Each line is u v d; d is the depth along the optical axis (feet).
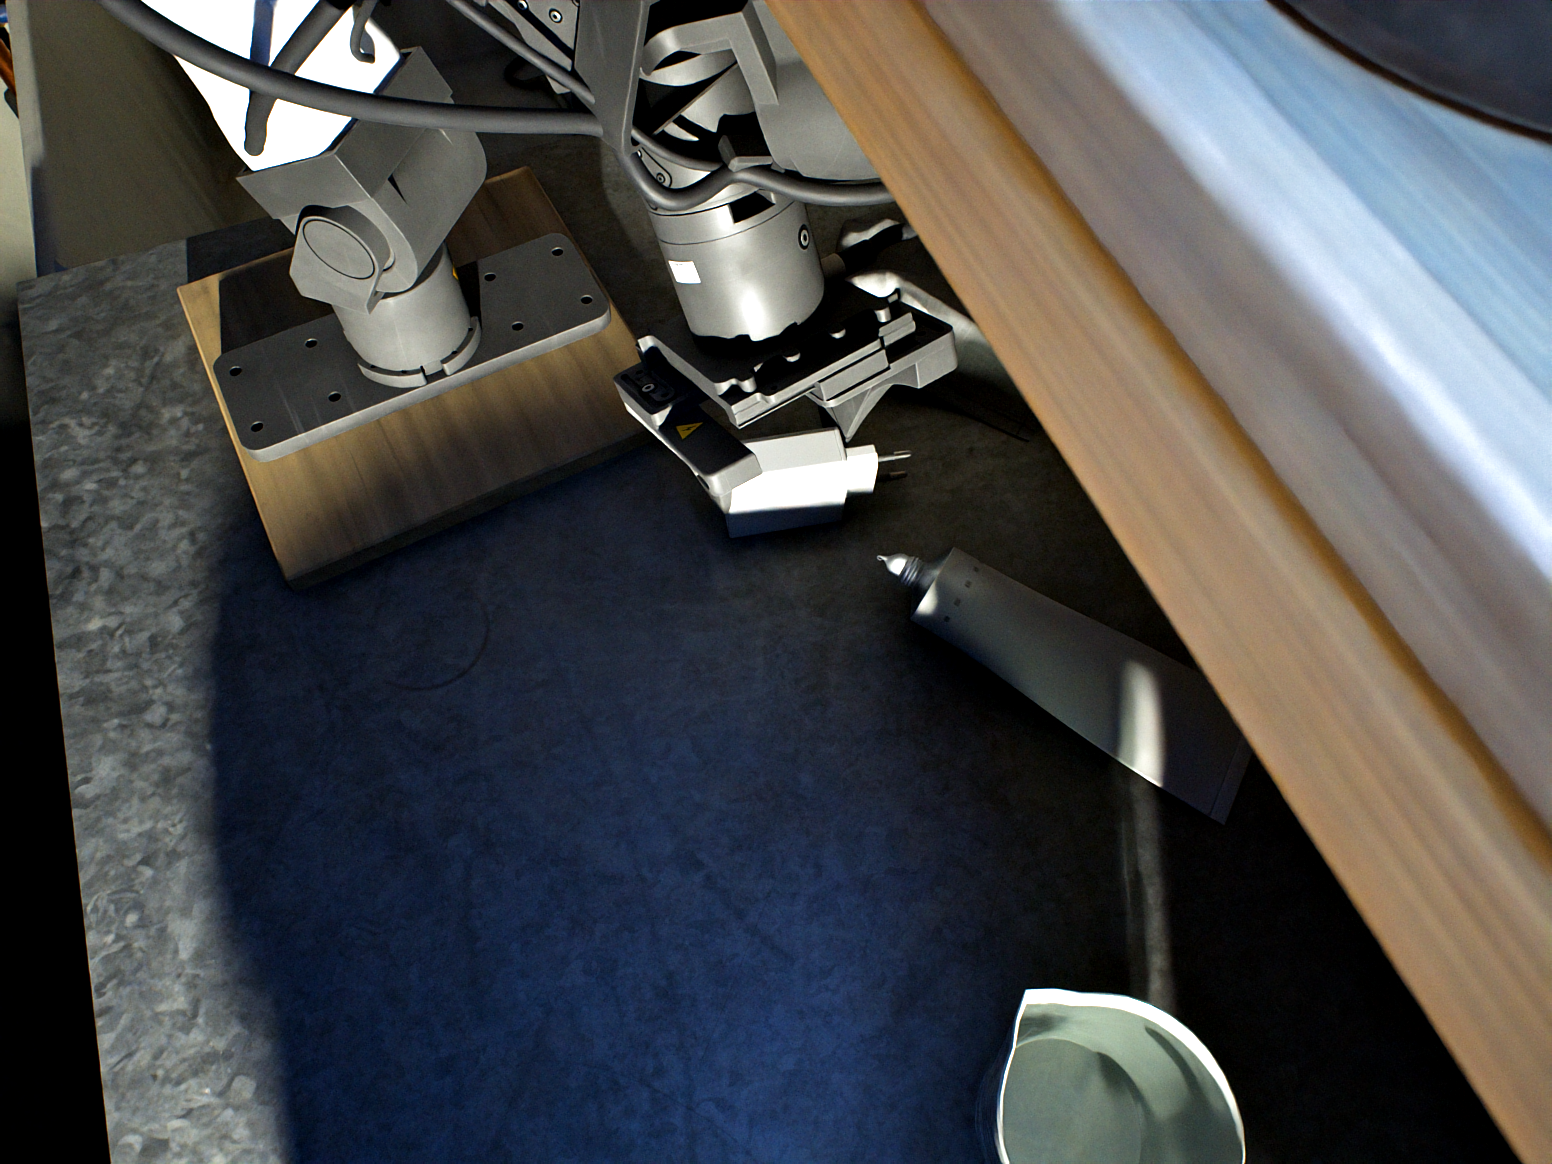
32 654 4.755
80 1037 4.015
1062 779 1.539
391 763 1.533
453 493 1.695
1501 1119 0.216
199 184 3.372
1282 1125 1.330
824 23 0.346
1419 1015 1.394
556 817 1.500
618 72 0.985
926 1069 1.354
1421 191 0.251
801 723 1.573
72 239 2.168
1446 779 0.198
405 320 1.639
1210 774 1.535
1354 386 0.182
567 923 1.432
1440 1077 1.359
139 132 2.936
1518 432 0.169
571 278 1.872
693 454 1.301
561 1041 1.362
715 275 1.235
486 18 0.954
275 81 0.864
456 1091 1.333
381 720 1.564
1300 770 0.240
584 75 1.014
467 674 1.601
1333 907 1.459
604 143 2.155
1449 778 0.197
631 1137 1.312
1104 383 0.262
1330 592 0.211
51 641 4.786
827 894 1.456
